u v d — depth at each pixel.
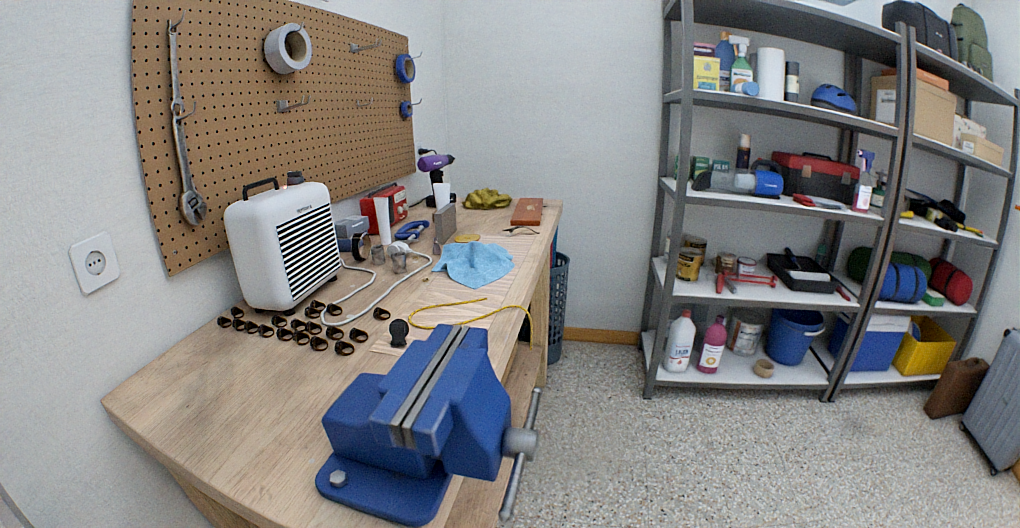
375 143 1.189
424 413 0.258
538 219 1.144
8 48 0.143
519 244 0.981
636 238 1.833
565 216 1.873
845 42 1.039
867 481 0.964
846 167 1.202
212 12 0.498
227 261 0.685
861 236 1.505
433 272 0.826
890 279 1.175
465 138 1.825
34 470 0.223
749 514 1.009
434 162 1.327
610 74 1.555
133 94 0.395
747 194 1.318
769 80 1.157
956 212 1.112
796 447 1.234
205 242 0.604
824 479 1.049
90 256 0.374
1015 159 0.669
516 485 0.279
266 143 0.733
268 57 0.661
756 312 1.723
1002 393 0.699
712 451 1.309
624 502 1.150
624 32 1.461
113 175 0.402
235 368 0.490
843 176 1.216
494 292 0.723
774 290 1.410
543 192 1.850
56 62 0.240
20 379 0.234
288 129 0.795
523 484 1.255
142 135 0.431
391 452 0.313
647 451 1.357
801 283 1.362
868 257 1.359
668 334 1.751
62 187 0.309
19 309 0.244
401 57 1.215
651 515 1.085
